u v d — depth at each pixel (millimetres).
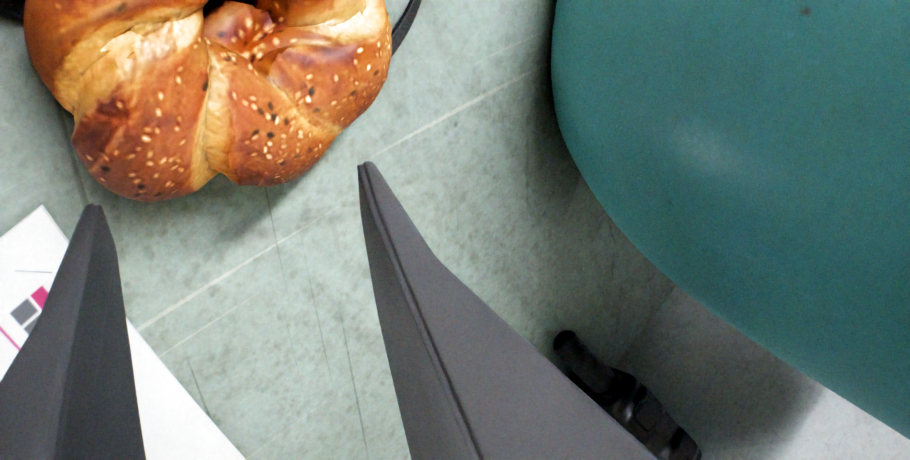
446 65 287
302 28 199
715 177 240
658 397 520
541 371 93
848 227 204
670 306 572
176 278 229
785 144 213
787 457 458
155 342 231
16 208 180
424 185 303
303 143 203
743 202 234
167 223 220
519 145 341
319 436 310
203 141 183
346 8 204
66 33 147
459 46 288
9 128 171
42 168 182
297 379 288
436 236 320
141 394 230
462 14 282
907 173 184
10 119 170
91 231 110
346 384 311
